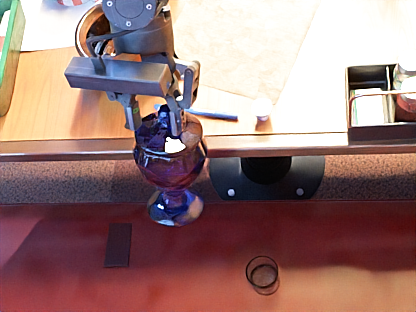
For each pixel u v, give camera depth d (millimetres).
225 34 1195
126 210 1415
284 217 1342
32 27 1272
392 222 1302
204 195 1896
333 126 1085
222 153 1107
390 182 1828
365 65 1067
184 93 866
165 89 786
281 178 1862
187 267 1329
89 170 1988
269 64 1154
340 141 1071
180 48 1194
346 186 1842
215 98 1142
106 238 1381
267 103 1089
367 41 1145
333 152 1083
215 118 1125
